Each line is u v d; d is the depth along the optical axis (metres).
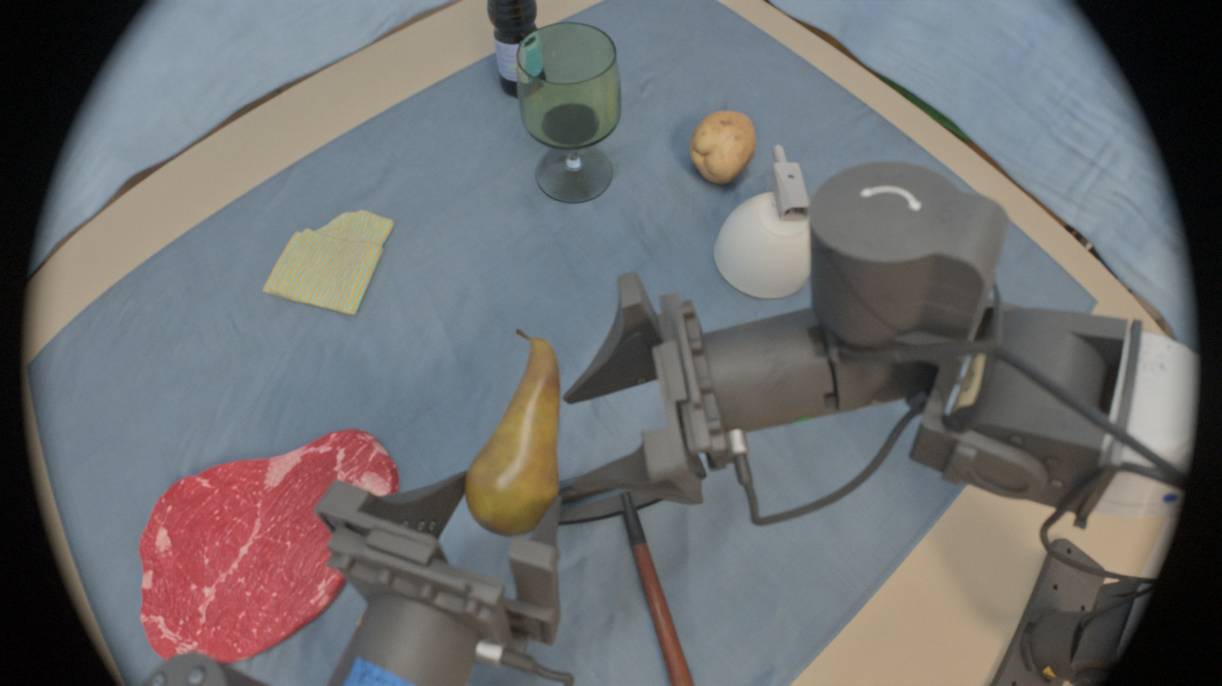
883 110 0.649
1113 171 0.499
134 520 0.434
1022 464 0.185
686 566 0.434
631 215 0.572
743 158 0.543
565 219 0.568
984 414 0.195
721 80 0.659
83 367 0.492
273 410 0.479
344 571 0.212
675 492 0.282
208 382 0.489
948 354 0.182
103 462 0.453
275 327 0.513
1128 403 0.161
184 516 0.421
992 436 0.195
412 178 0.588
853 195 0.192
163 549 0.409
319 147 0.608
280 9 0.571
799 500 0.456
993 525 0.448
